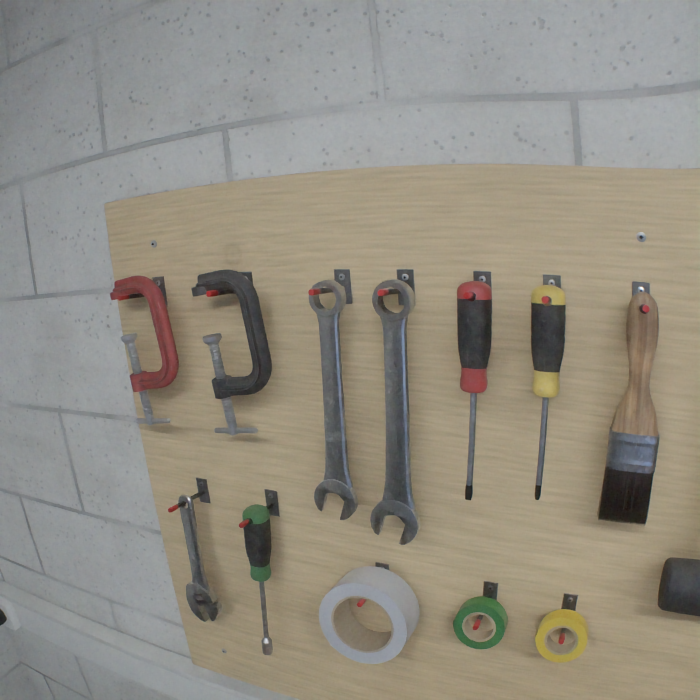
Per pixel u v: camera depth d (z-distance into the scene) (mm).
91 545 1122
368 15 537
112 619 1193
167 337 731
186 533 847
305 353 702
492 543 676
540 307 501
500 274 560
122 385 916
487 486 654
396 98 566
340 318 664
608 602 626
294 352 708
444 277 590
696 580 495
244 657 972
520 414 605
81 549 1145
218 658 1008
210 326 751
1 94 817
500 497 650
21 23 744
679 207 446
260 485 810
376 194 588
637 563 592
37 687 1581
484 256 561
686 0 414
